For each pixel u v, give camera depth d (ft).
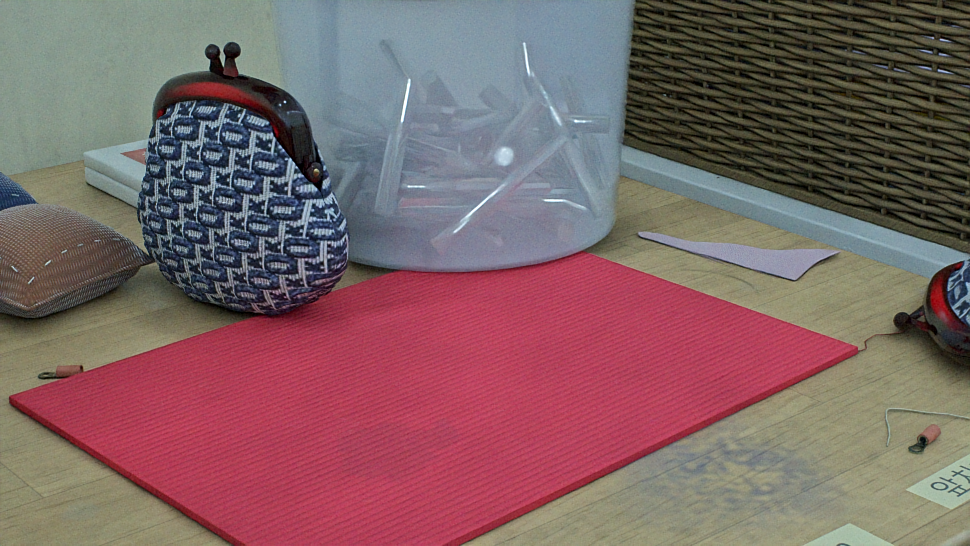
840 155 3.115
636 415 2.093
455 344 2.299
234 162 2.320
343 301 2.444
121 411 2.095
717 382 2.187
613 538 1.831
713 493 1.929
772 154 3.270
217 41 3.301
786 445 2.044
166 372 2.206
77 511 1.880
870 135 3.053
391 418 2.081
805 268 2.604
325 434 2.038
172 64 3.249
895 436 2.069
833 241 3.101
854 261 2.648
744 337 2.328
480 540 1.825
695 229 2.786
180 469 1.951
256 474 1.940
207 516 1.847
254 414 2.089
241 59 3.350
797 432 2.078
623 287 2.504
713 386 2.175
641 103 3.513
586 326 2.361
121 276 2.493
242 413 2.092
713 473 1.975
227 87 2.328
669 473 1.974
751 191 3.293
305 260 2.292
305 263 2.294
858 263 2.639
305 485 1.916
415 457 1.983
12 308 2.381
